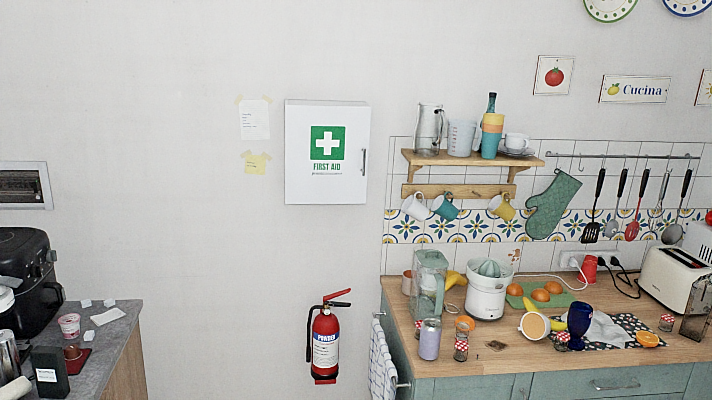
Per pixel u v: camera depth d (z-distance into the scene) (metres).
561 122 1.979
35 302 1.553
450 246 2.089
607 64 1.923
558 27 1.849
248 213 1.931
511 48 1.852
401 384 1.623
